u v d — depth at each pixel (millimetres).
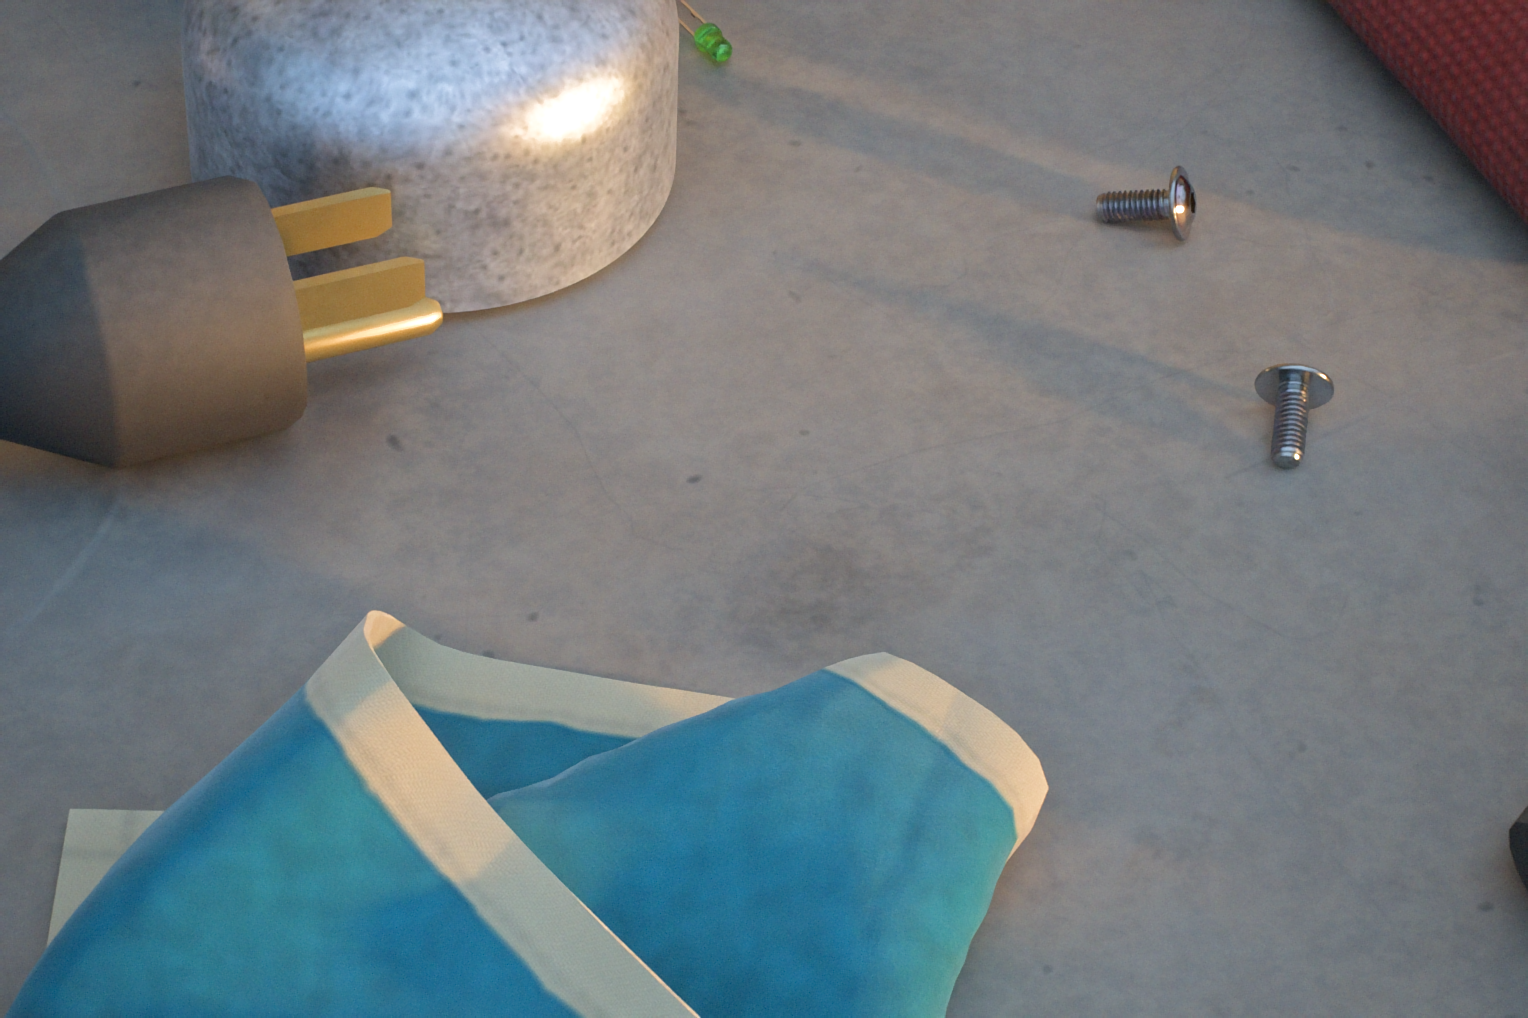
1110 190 502
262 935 387
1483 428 472
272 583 446
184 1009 384
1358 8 517
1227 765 431
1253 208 500
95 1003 383
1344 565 455
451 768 392
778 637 443
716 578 449
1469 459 468
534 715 431
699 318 481
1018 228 496
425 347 476
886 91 515
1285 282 490
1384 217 500
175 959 385
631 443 465
